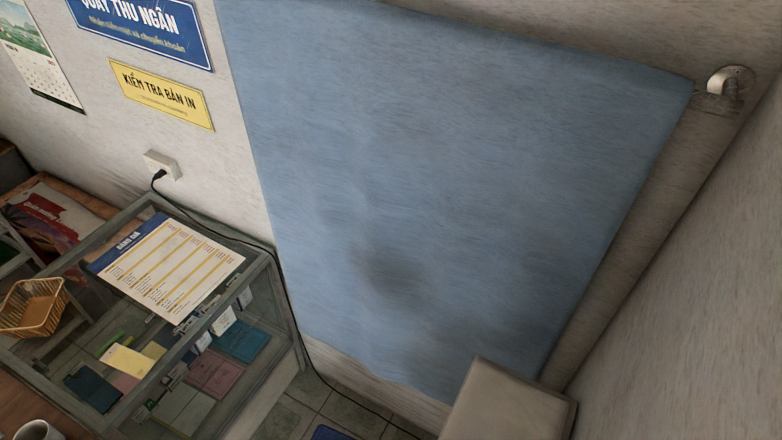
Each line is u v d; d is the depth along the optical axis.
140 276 1.490
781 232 0.414
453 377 1.415
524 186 0.794
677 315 0.601
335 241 1.201
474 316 1.140
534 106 0.690
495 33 0.671
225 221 1.647
